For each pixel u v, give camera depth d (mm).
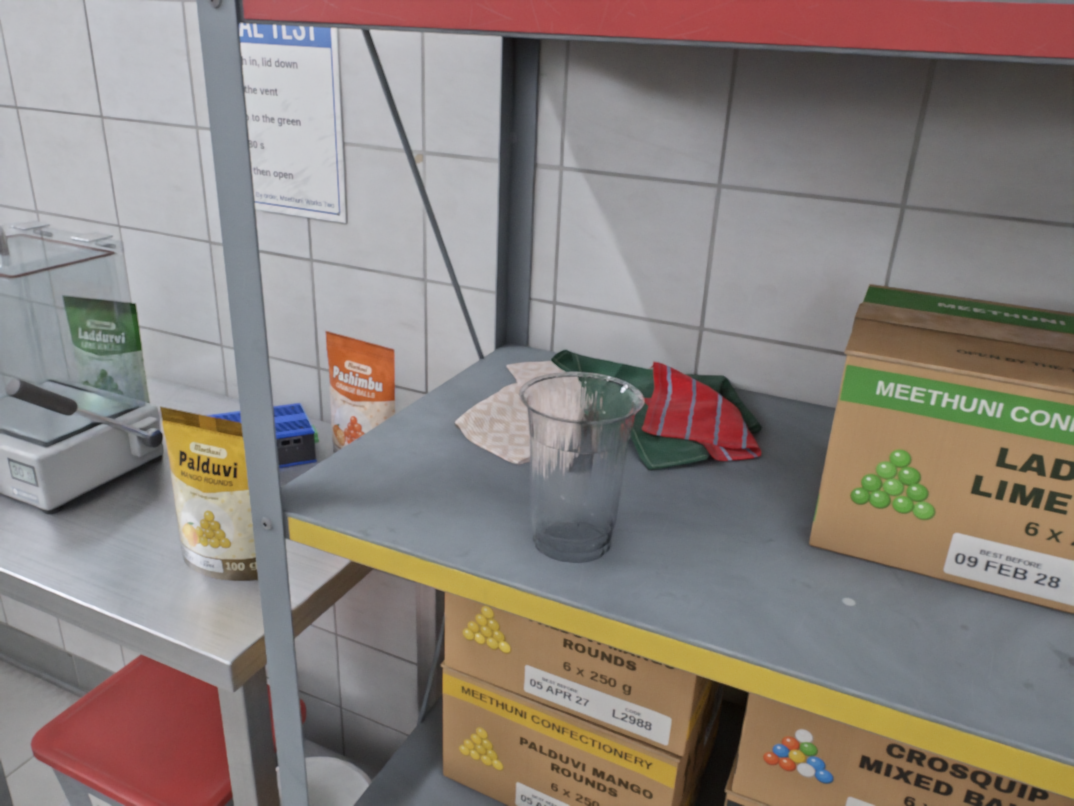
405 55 1079
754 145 939
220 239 1320
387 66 1095
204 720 1414
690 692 846
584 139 1019
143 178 1344
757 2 438
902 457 658
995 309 766
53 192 1442
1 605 2017
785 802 820
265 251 1292
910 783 755
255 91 1191
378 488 774
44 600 945
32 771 1786
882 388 647
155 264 1399
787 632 610
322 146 1176
